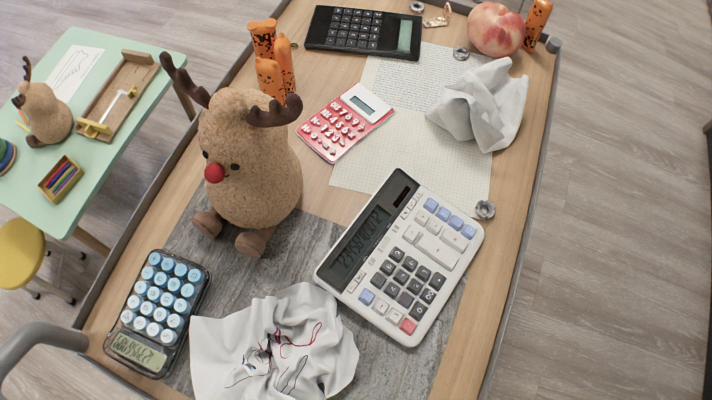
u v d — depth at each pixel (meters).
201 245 0.518
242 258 0.512
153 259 0.480
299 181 0.503
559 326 1.260
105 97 1.029
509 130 0.587
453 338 0.477
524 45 0.669
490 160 0.579
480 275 0.510
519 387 1.180
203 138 0.402
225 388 0.430
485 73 0.587
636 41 1.854
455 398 0.448
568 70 1.728
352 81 0.634
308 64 0.648
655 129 1.612
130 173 1.465
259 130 0.398
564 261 1.353
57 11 1.888
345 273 0.482
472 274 0.510
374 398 0.446
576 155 1.536
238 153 0.397
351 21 0.675
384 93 0.625
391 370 0.460
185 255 0.511
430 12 0.709
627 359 1.207
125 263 0.506
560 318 1.271
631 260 1.356
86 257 1.323
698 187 1.494
